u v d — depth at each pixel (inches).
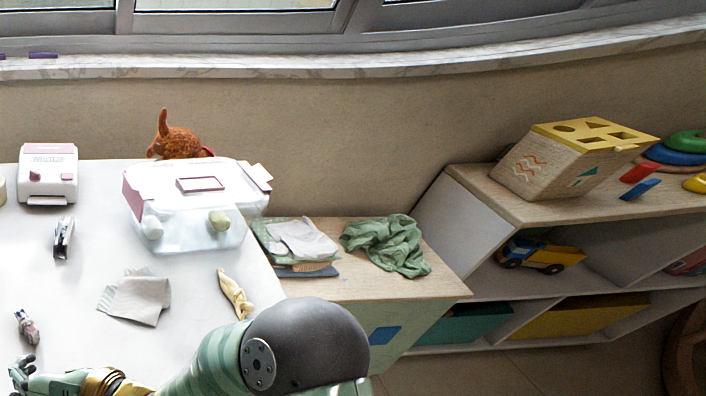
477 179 48.40
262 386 9.81
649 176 47.60
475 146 49.49
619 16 43.33
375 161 50.20
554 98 46.02
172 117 45.02
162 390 15.92
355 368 8.89
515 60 41.57
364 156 49.60
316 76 41.10
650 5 43.05
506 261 56.09
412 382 61.83
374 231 48.14
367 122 46.24
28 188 35.45
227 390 11.67
